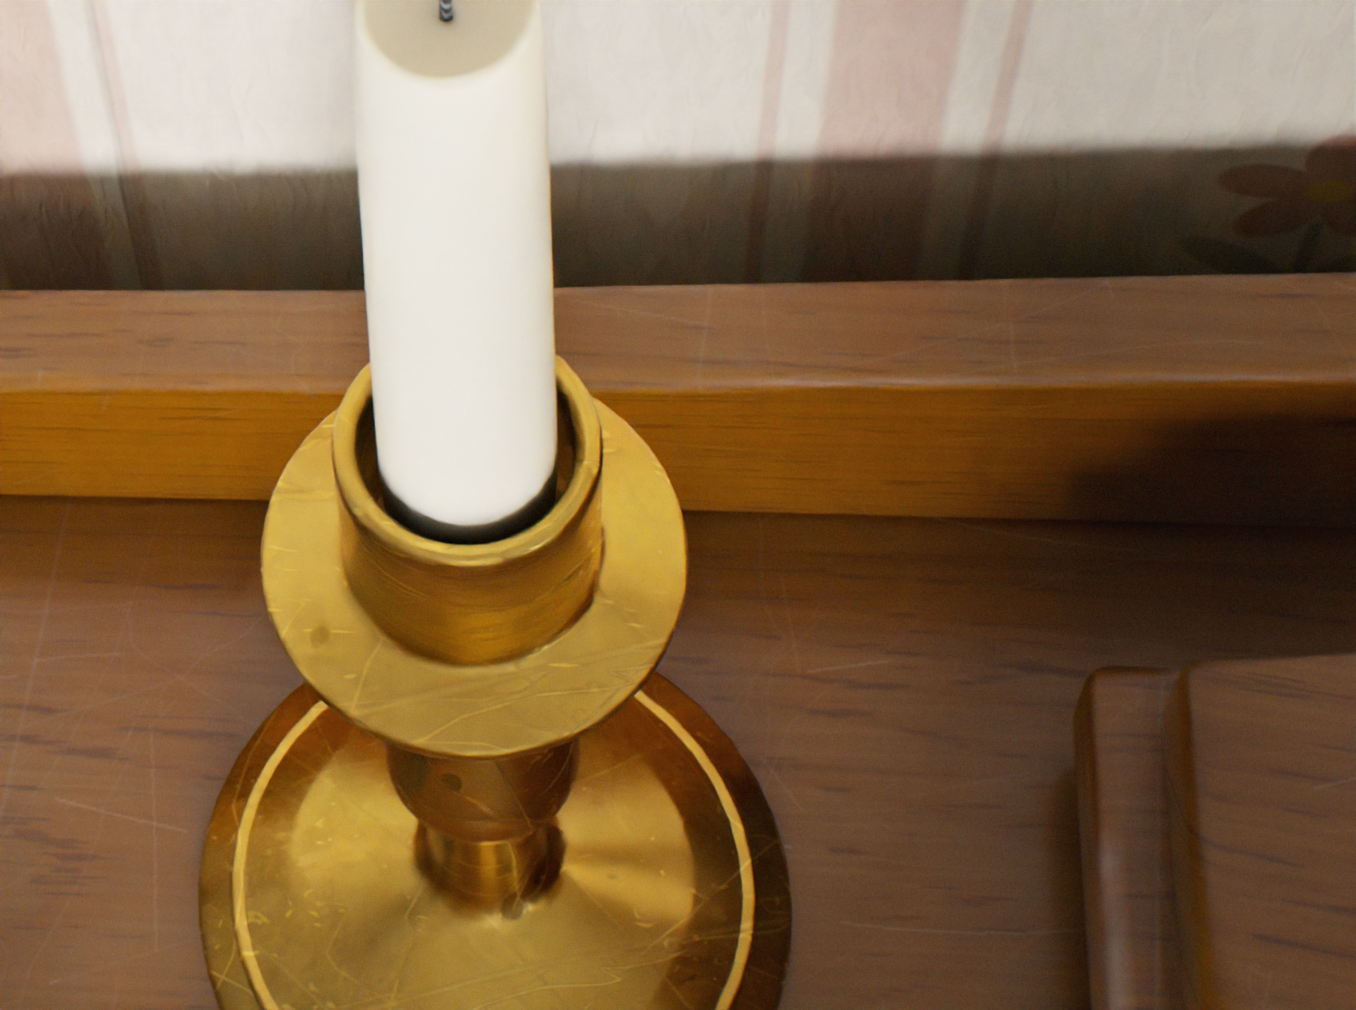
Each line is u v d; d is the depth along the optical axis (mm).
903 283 547
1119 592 573
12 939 570
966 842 558
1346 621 566
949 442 555
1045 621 572
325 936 548
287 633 444
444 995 539
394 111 338
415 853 544
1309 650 565
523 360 383
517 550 411
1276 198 565
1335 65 531
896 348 541
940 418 548
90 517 601
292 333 561
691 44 539
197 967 565
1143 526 577
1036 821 558
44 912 572
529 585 419
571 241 595
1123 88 540
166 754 581
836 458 564
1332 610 567
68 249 612
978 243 585
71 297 571
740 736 570
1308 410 536
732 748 564
